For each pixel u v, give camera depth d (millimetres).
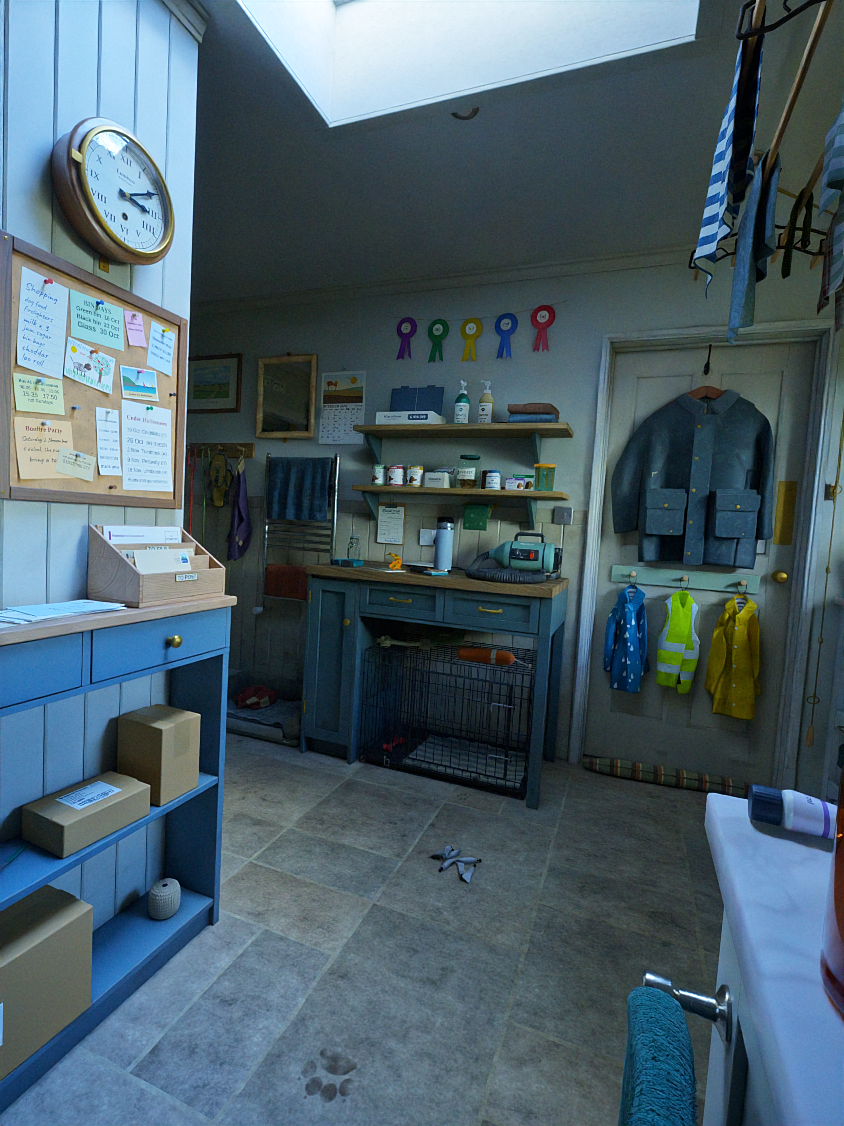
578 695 2672
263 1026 1215
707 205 1353
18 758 1156
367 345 3036
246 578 3396
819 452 2284
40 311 1112
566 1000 1328
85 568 1264
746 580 2484
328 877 1732
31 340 1101
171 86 1380
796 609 2376
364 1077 1116
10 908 1117
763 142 1773
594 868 1859
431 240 2504
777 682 2468
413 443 2959
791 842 372
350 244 2584
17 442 1091
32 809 1138
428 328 2893
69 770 1266
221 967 1366
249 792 2233
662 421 2531
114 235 1176
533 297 2699
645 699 2686
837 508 2280
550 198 2137
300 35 1616
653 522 2475
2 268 1035
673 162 1892
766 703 2487
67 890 1285
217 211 2367
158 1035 1181
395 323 2970
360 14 1742
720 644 2479
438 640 2730
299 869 1764
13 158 1058
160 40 1340
